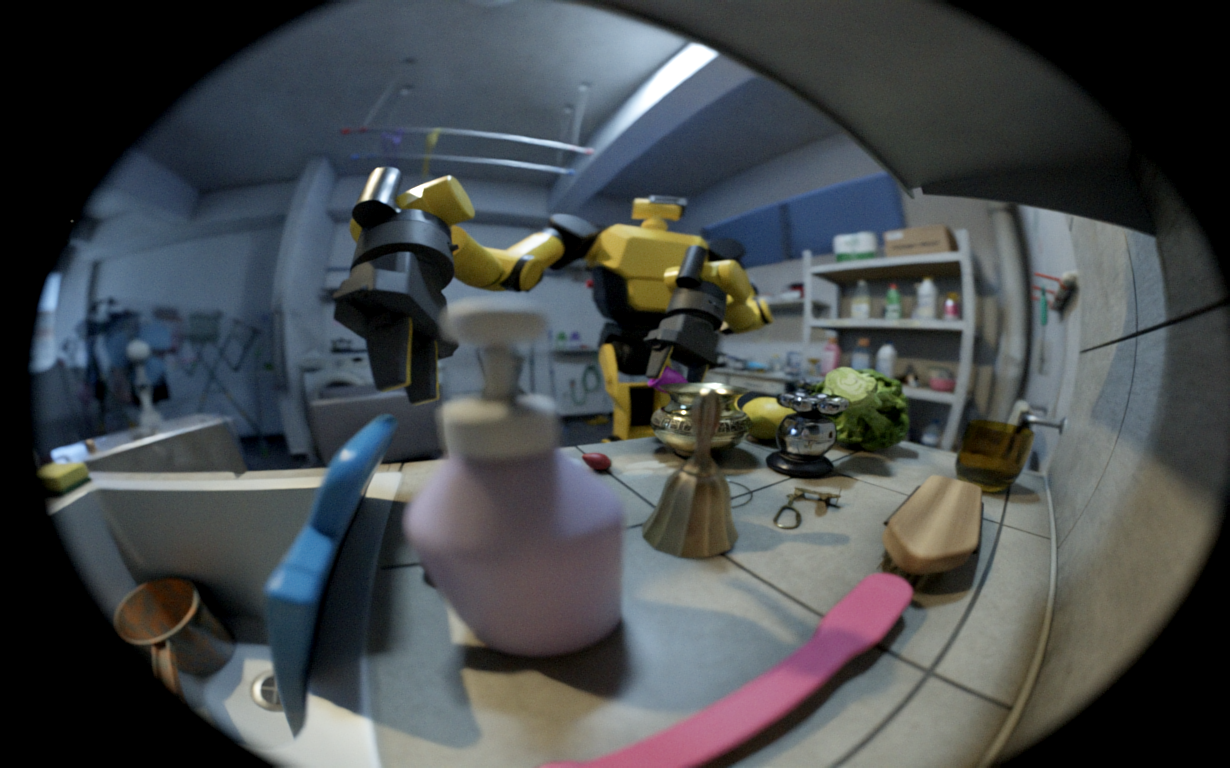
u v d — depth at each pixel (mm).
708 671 81
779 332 2095
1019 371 813
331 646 60
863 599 95
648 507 238
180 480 131
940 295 1151
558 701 63
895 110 62
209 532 133
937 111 51
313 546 69
